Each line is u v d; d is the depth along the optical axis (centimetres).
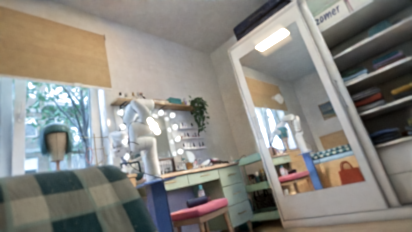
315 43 225.2
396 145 186.3
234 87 360.7
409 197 179.3
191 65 352.2
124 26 287.1
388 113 229.0
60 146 159.9
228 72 370.3
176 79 316.3
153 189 150.8
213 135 325.0
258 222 282.9
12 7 203.2
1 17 185.3
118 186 40.8
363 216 188.5
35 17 204.7
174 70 320.6
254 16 272.6
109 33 266.6
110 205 37.0
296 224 224.2
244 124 344.5
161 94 286.4
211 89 364.4
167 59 319.2
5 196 31.1
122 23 284.1
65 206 33.5
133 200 39.6
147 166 156.9
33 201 32.0
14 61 178.5
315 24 226.0
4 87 188.6
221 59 381.7
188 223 172.4
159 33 317.9
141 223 37.0
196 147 284.6
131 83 261.1
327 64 216.8
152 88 279.9
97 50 235.2
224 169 244.5
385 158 190.5
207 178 222.7
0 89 187.2
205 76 366.6
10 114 184.4
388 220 177.8
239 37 290.2
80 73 212.1
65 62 206.2
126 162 199.7
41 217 30.6
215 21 323.6
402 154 183.5
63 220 31.6
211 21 321.5
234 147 348.0
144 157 159.4
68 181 37.8
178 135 279.1
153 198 148.6
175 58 332.1
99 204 36.3
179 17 298.8
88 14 256.5
